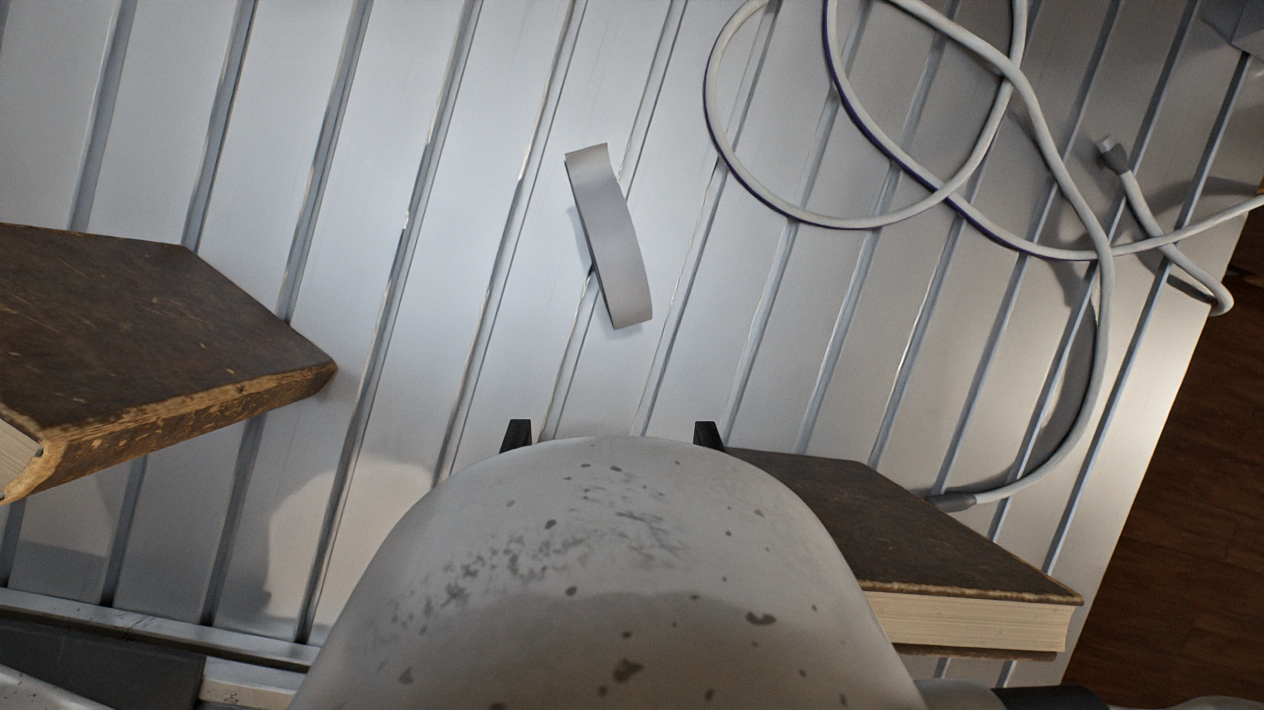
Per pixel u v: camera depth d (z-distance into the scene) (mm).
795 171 349
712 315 354
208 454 323
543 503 60
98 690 287
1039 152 370
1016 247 371
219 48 297
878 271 366
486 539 57
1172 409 1405
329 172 313
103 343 196
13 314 177
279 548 336
